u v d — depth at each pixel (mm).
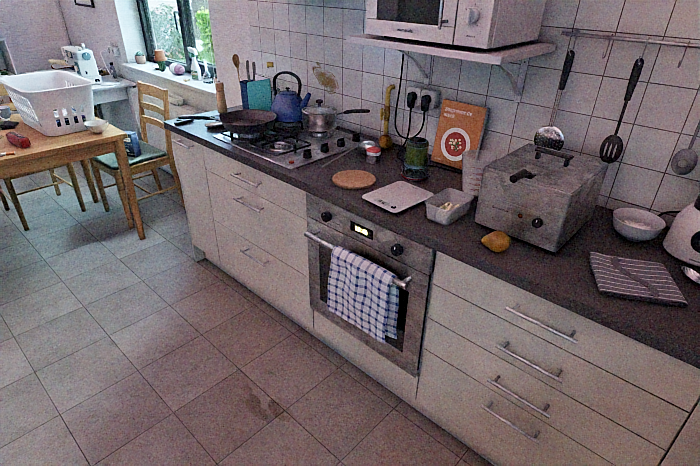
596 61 1441
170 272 2742
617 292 1138
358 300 1649
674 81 1322
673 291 1143
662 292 1141
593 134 1525
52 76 2922
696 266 1271
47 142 2528
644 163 1452
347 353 2132
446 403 1665
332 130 2277
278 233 2045
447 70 1811
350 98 2226
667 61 1316
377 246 1581
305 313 2139
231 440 1771
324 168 1852
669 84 1333
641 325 1051
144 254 2909
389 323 1641
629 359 1119
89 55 3631
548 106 1592
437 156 1920
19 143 2417
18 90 2454
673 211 1431
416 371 1689
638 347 1092
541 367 1311
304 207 1834
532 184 1264
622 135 1466
